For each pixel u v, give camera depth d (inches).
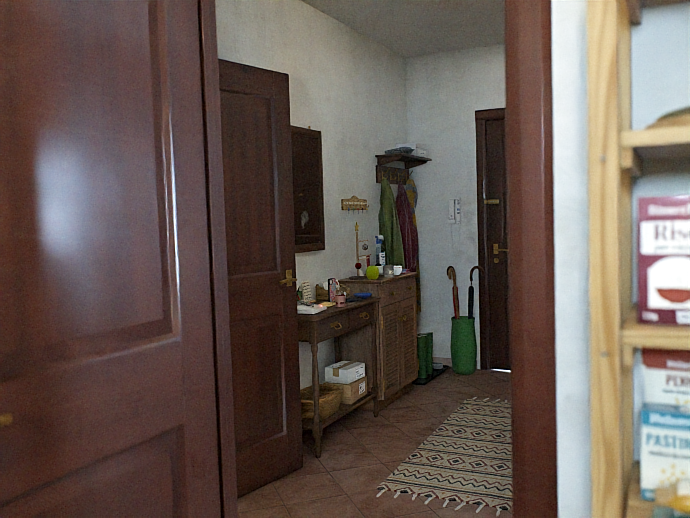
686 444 40.66
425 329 229.15
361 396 167.01
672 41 46.01
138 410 56.51
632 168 37.81
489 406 177.82
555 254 50.58
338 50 181.23
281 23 155.20
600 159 36.55
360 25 186.13
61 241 49.65
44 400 48.13
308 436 158.80
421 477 131.32
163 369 59.26
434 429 160.92
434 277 226.34
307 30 166.08
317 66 170.67
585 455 50.61
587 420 50.36
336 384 162.22
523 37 49.93
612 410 37.18
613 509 37.52
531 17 49.57
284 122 132.68
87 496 51.80
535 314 50.96
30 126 47.28
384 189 204.84
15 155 46.21
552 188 50.07
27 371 47.26
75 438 50.60
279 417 132.90
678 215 37.08
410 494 123.97
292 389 135.53
